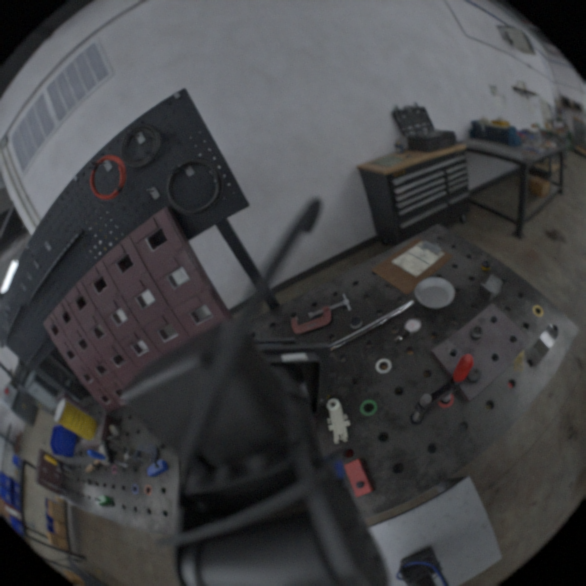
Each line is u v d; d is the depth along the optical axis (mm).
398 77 1431
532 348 387
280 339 218
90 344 788
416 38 1070
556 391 577
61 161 1157
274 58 1233
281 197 2020
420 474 356
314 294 1007
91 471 622
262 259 2338
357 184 2091
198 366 68
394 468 798
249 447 75
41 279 660
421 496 715
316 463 70
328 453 503
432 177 1623
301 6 857
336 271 2452
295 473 67
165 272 735
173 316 786
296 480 68
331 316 873
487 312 547
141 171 613
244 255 901
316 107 1582
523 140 1315
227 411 72
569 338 295
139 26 629
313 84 1442
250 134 1628
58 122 897
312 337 836
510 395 356
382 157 1878
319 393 189
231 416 72
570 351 626
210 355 70
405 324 670
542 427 517
